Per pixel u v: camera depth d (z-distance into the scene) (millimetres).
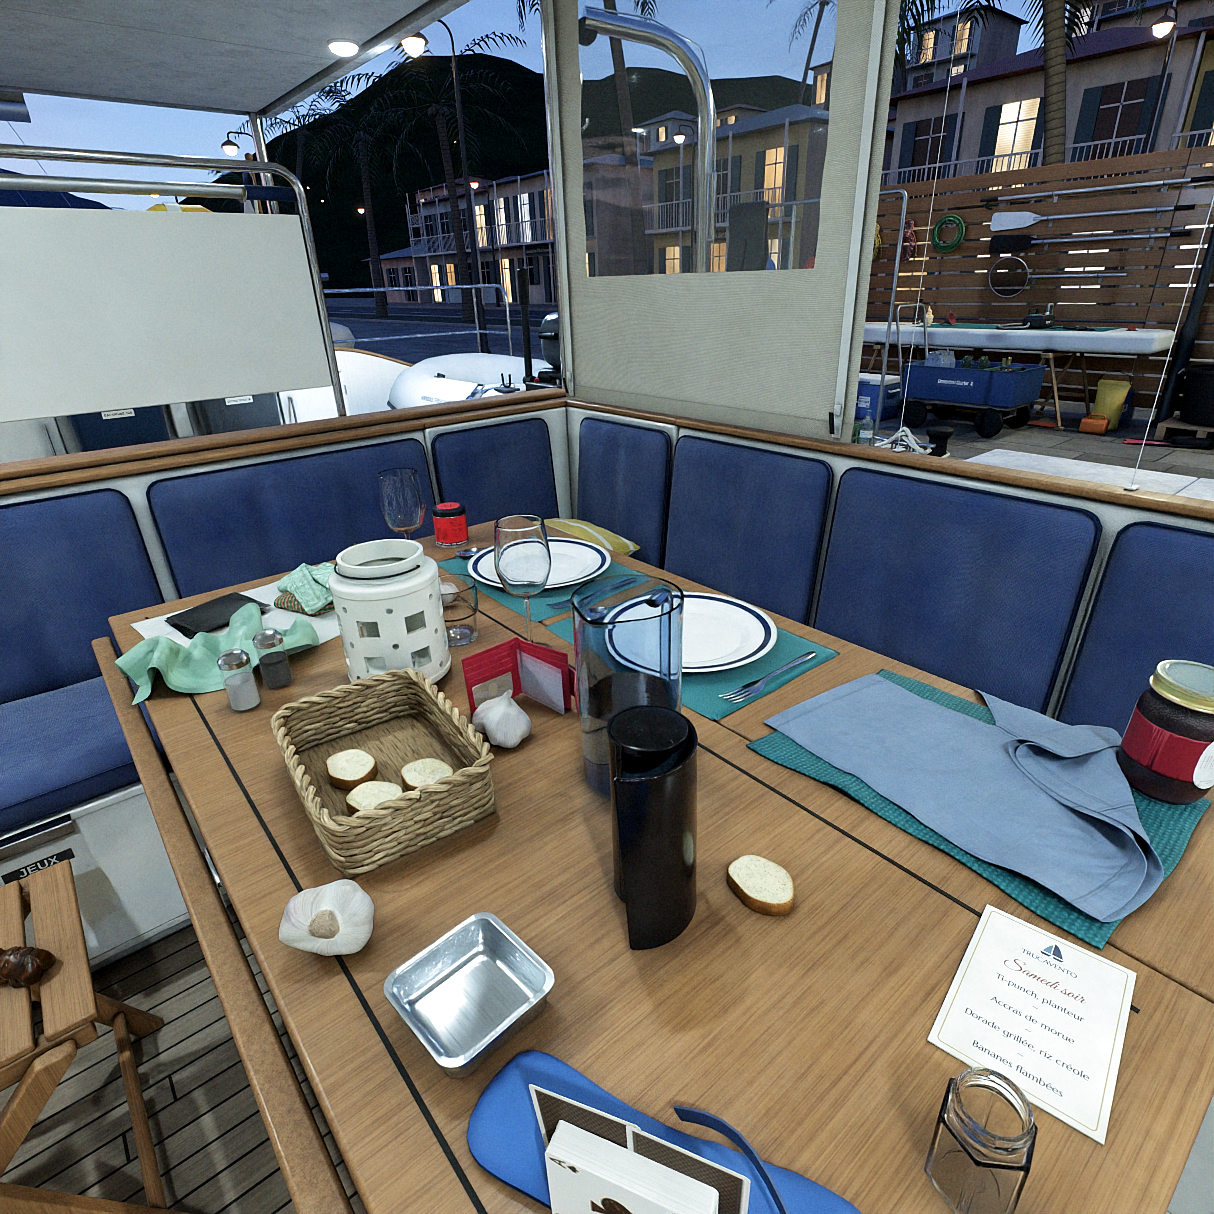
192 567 1674
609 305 2038
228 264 1730
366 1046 501
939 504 1393
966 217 6531
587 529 2015
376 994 537
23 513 1464
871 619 1548
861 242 1421
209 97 3492
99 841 1308
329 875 647
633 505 2071
